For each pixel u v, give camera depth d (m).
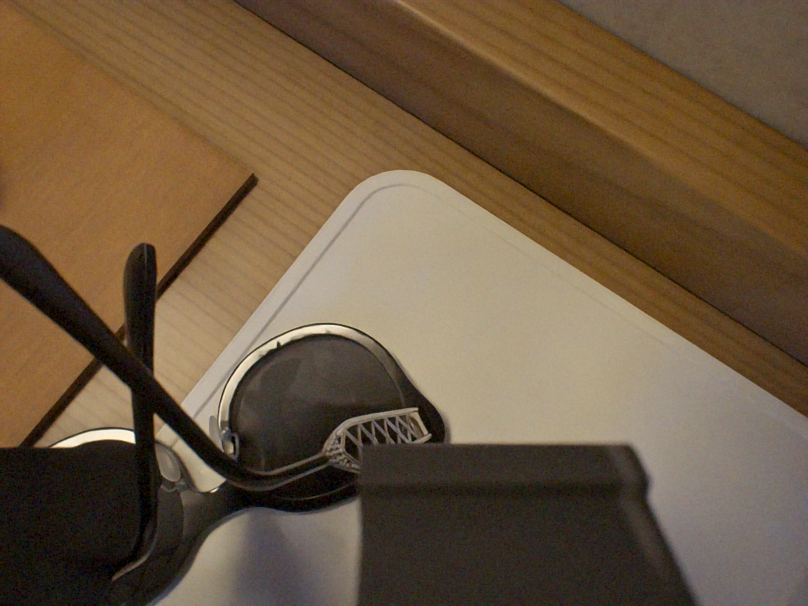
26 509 0.096
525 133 0.189
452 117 0.207
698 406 0.197
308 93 0.224
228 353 0.197
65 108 0.215
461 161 0.219
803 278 0.167
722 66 0.164
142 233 0.204
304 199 0.213
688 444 0.194
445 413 0.194
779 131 0.170
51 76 0.218
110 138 0.212
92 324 0.090
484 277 0.206
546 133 0.183
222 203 0.207
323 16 0.204
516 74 0.171
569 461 0.055
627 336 0.202
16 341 0.193
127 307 0.114
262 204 0.212
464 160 0.219
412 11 0.175
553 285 0.206
